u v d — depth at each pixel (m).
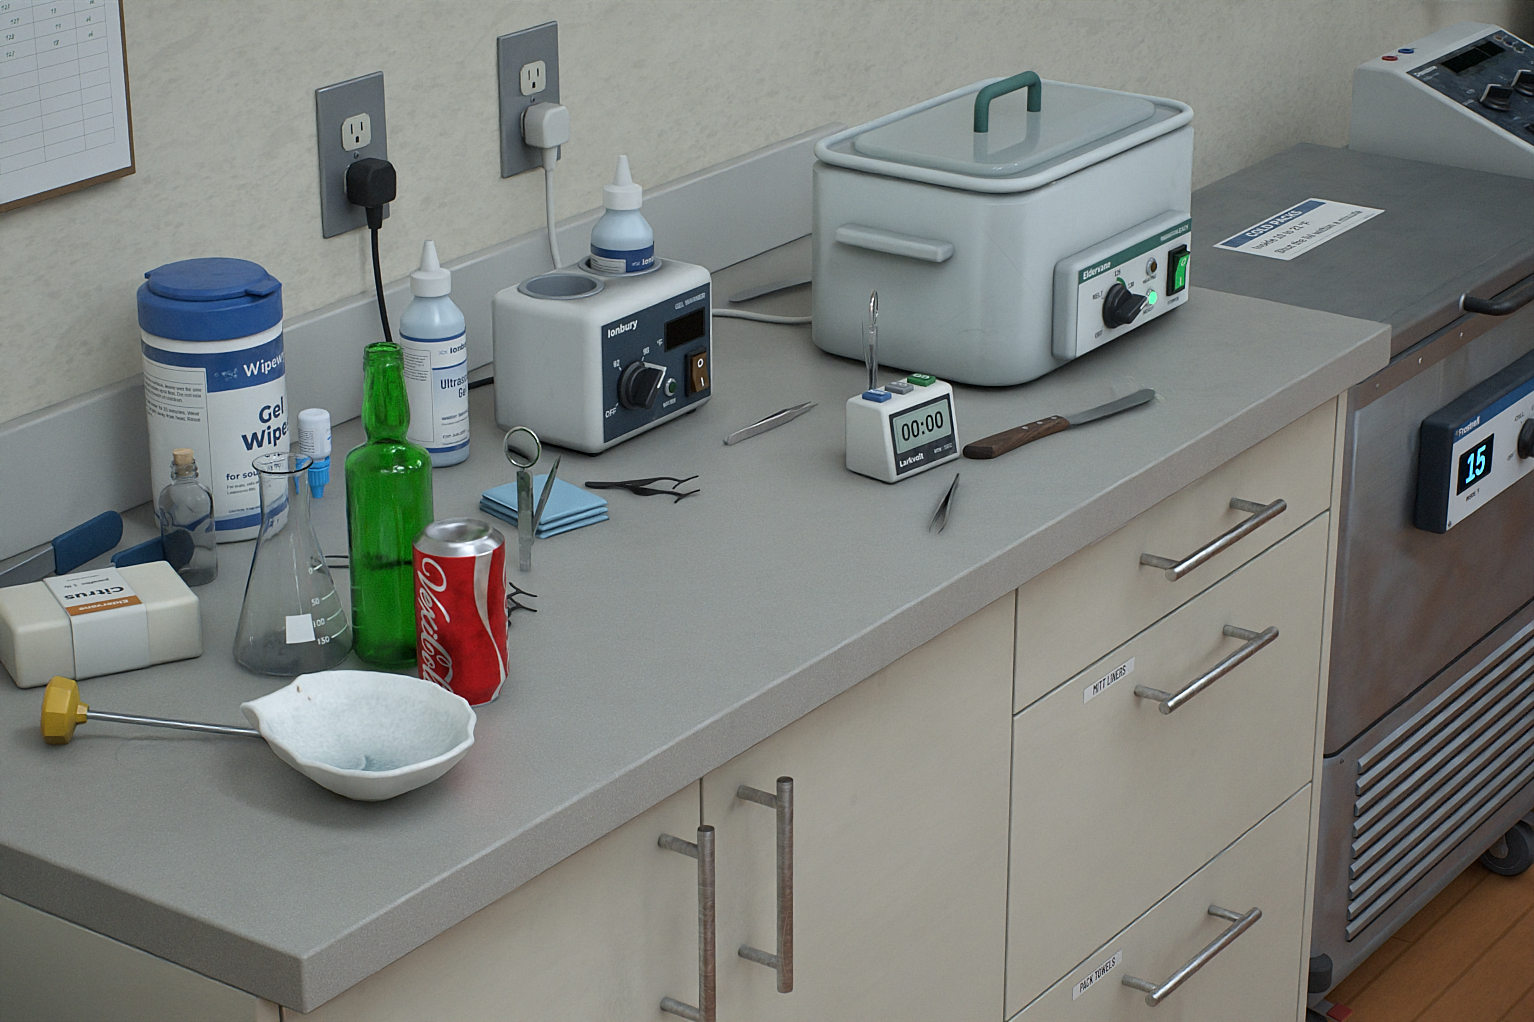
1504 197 3.593
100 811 2.046
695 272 2.693
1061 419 2.694
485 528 2.178
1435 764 3.489
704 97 3.080
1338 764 3.279
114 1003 1.990
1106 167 2.825
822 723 2.368
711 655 2.270
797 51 3.191
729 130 3.125
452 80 2.774
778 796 2.269
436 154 2.778
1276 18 4.035
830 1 3.220
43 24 2.362
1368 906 3.416
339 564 2.430
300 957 1.873
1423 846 3.517
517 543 2.469
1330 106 4.217
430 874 1.965
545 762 2.110
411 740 2.103
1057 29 3.598
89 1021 2.011
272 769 2.102
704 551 2.452
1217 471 2.822
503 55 2.814
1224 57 3.942
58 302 2.455
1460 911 3.799
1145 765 2.828
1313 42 4.136
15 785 2.081
